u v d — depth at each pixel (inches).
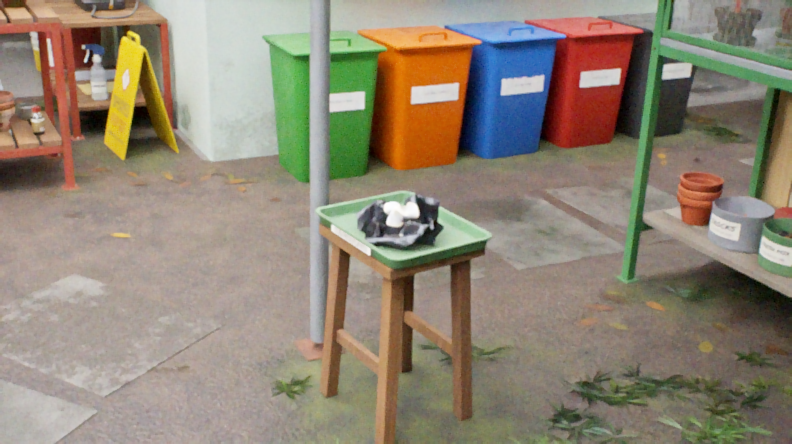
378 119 157.72
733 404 91.59
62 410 86.73
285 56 142.92
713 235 107.26
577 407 90.25
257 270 116.97
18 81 203.55
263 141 159.63
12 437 82.58
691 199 111.16
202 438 83.58
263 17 152.09
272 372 94.41
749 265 102.12
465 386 86.37
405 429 85.89
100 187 143.00
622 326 105.92
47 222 129.30
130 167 152.25
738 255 104.62
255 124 157.89
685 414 89.69
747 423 88.58
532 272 119.14
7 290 109.60
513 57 156.21
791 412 90.58
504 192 146.95
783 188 120.98
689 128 185.59
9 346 97.31
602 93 168.32
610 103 170.10
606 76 167.06
